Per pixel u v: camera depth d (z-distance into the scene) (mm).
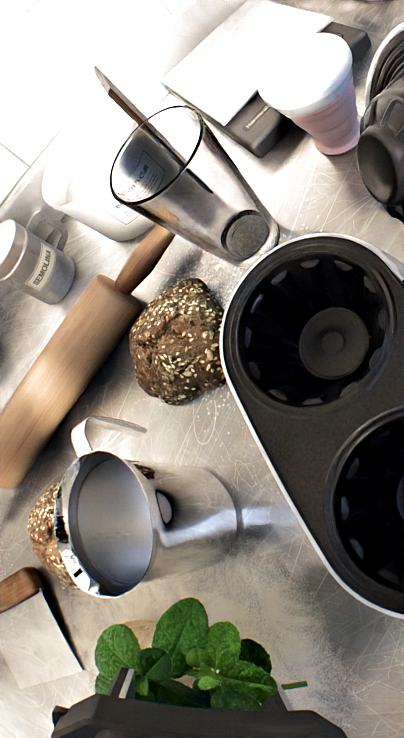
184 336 345
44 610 240
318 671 184
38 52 479
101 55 547
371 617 204
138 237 482
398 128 192
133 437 341
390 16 538
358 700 163
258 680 126
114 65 567
